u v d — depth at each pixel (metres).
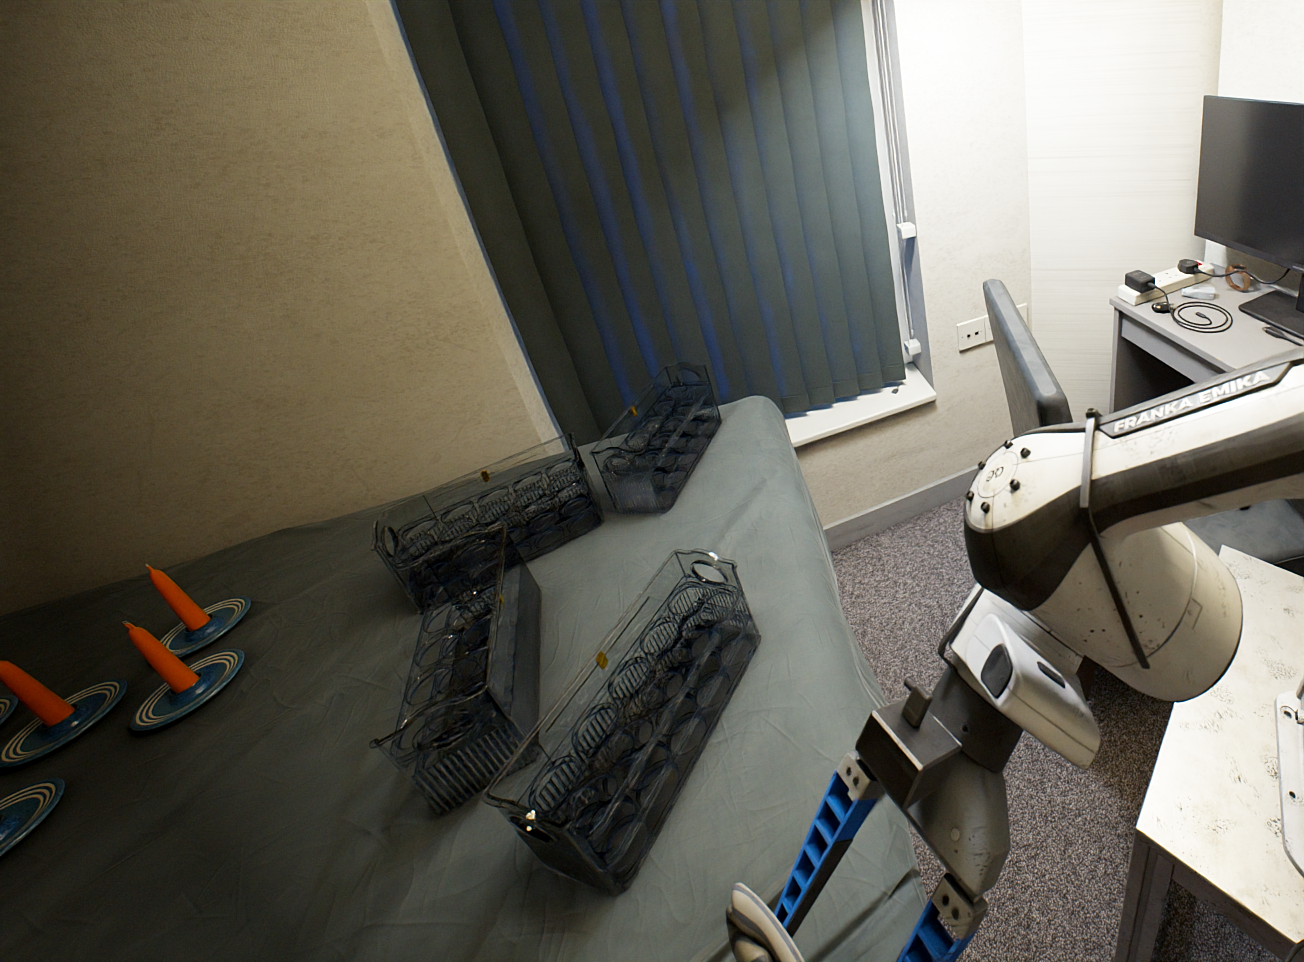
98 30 0.672
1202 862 0.450
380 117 0.847
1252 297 1.277
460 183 1.007
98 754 0.556
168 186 0.747
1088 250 1.533
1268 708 0.562
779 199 1.268
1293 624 0.646
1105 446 0.263
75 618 0.722
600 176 1.085
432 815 0.509
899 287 1.599
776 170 1.244
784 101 1.216
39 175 0.680
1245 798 0.490
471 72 0.943
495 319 1.033
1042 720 0.271
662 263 1.188
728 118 1.169
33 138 0.669
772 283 1.312
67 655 0.669
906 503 1.610
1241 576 0.717
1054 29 1.341
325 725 0.589
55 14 0.649
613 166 1.083
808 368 1.429
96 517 0.802
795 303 1.362
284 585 0.775
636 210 1.139
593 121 1.048
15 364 0.715
